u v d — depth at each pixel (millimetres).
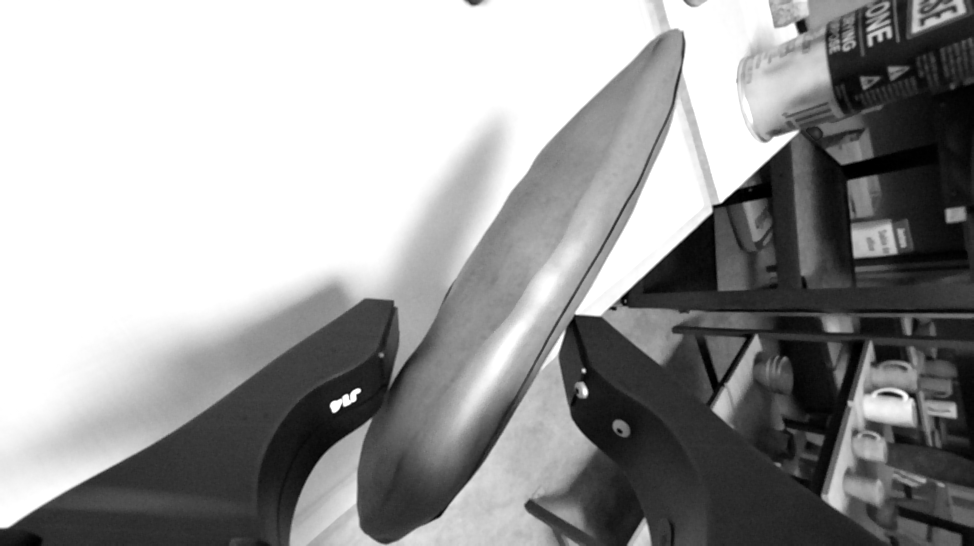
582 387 94
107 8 121
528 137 225
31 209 108
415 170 180
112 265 116
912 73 337
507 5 223
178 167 127
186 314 126
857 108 381
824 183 1327
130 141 121
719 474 69
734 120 414
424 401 93
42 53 111
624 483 1623
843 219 1446
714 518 62
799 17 501
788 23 516
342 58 163
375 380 92
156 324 121
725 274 2361
